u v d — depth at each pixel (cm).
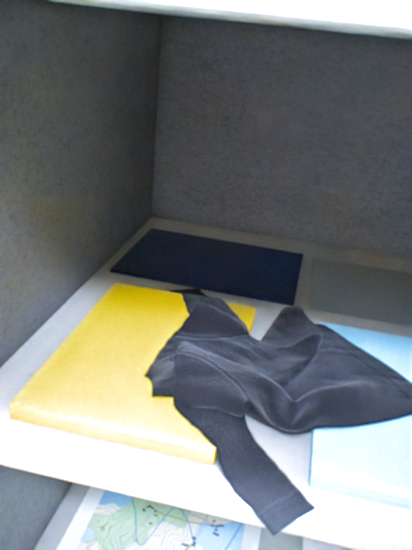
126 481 49.5
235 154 105.8
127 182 95.6
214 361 60.2
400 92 95.6
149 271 88.6
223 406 54.8
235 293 84.9
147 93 98.0
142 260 92.3
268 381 59.3
